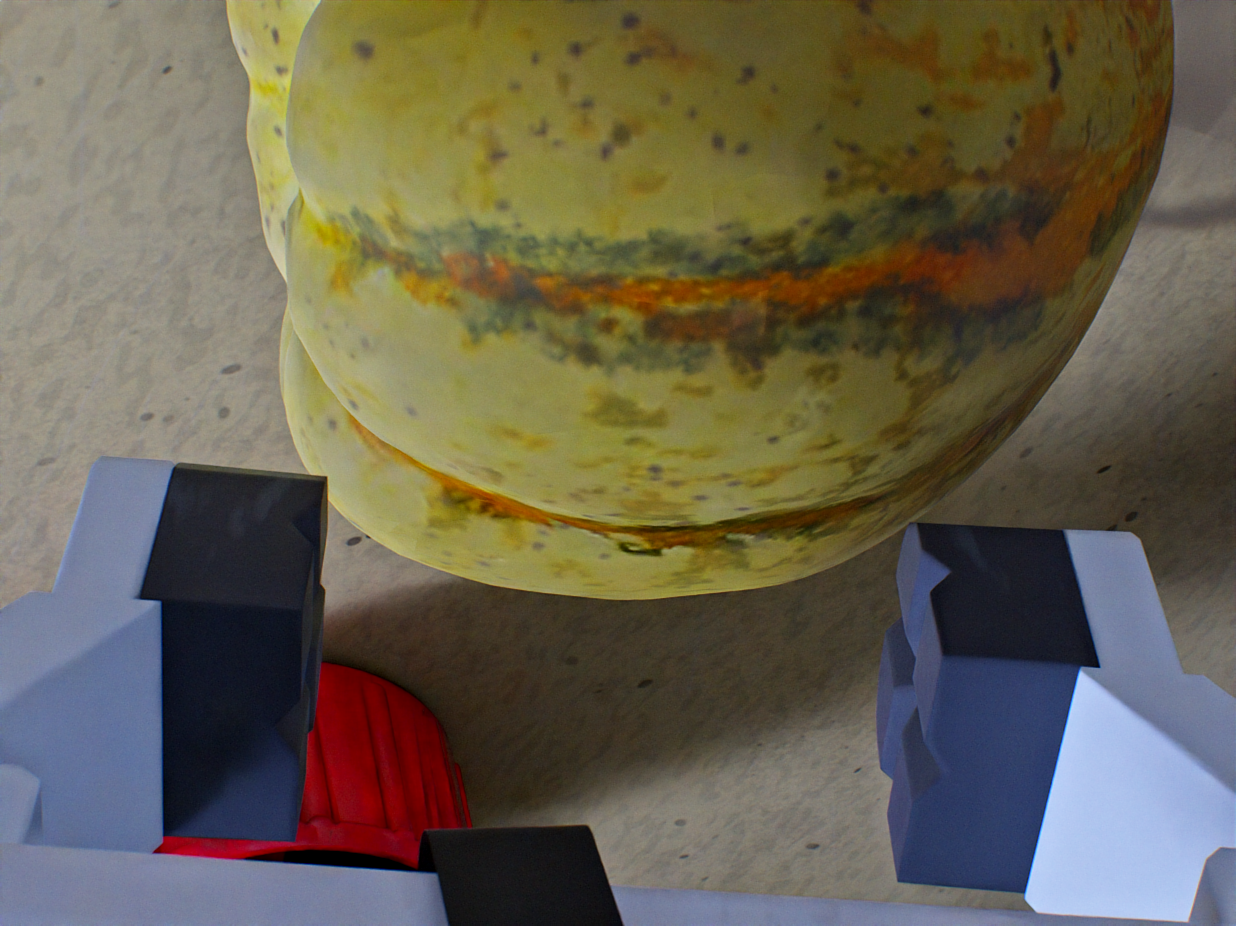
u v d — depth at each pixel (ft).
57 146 0.908
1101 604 0.504
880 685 0.555
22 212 0.925
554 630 1.151
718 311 0.625
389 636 1.131
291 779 0.500
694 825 1.280
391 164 0.612
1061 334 0.699
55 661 0.453
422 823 1.091
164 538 0.493
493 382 0.633
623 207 0.603
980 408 0.690
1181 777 0.465
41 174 0.915
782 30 0.601
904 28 0.611
